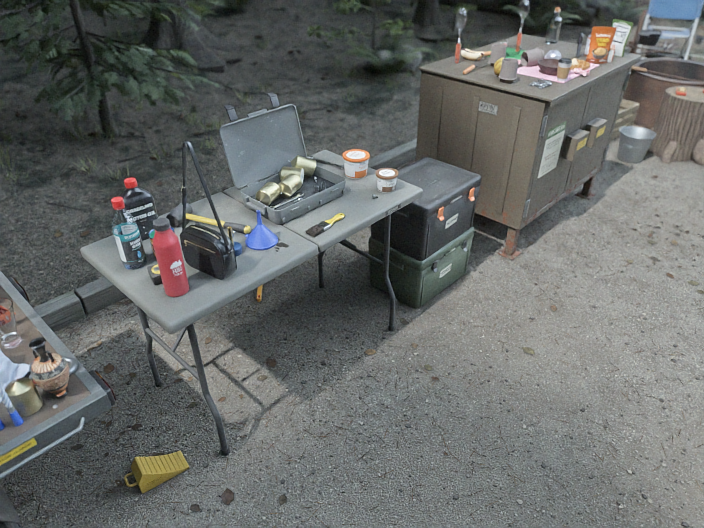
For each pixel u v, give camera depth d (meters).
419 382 2.379
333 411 2.250
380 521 1.862
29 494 1.943
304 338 2.611
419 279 2.668
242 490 1.954
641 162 4.242
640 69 4.721
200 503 1.917
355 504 1.913
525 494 1.943
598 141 3.196
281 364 2.470
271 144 2.192
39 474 2.012
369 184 2.293
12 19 3.529
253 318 2.732
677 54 6.521
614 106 3.350
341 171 2.397
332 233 1.973
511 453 2.082
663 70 5.101
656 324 2.688
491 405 2.274
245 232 1.958
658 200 3.735
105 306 2.807
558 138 2.911
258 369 2.441
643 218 3.535
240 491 1.955
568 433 2.157
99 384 1.629
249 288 1.743
